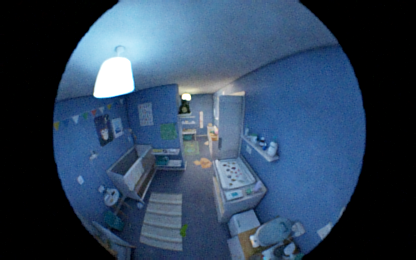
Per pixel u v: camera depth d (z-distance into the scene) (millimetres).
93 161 558
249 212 801
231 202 708
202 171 2404
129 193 1028
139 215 849
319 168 230
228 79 1556
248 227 586
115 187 927
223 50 555
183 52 562
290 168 510
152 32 225
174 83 1700
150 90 1662
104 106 895
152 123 1904
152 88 1656
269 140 828
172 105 1852
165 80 1360
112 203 514
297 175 417
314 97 272
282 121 632
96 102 659
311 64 196
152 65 672
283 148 622
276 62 525
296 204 317
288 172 523
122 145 1494
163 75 1077
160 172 2231
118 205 756
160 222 875
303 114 397
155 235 581
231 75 1285
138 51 351
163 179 1990
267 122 852
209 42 444
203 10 143
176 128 2025
